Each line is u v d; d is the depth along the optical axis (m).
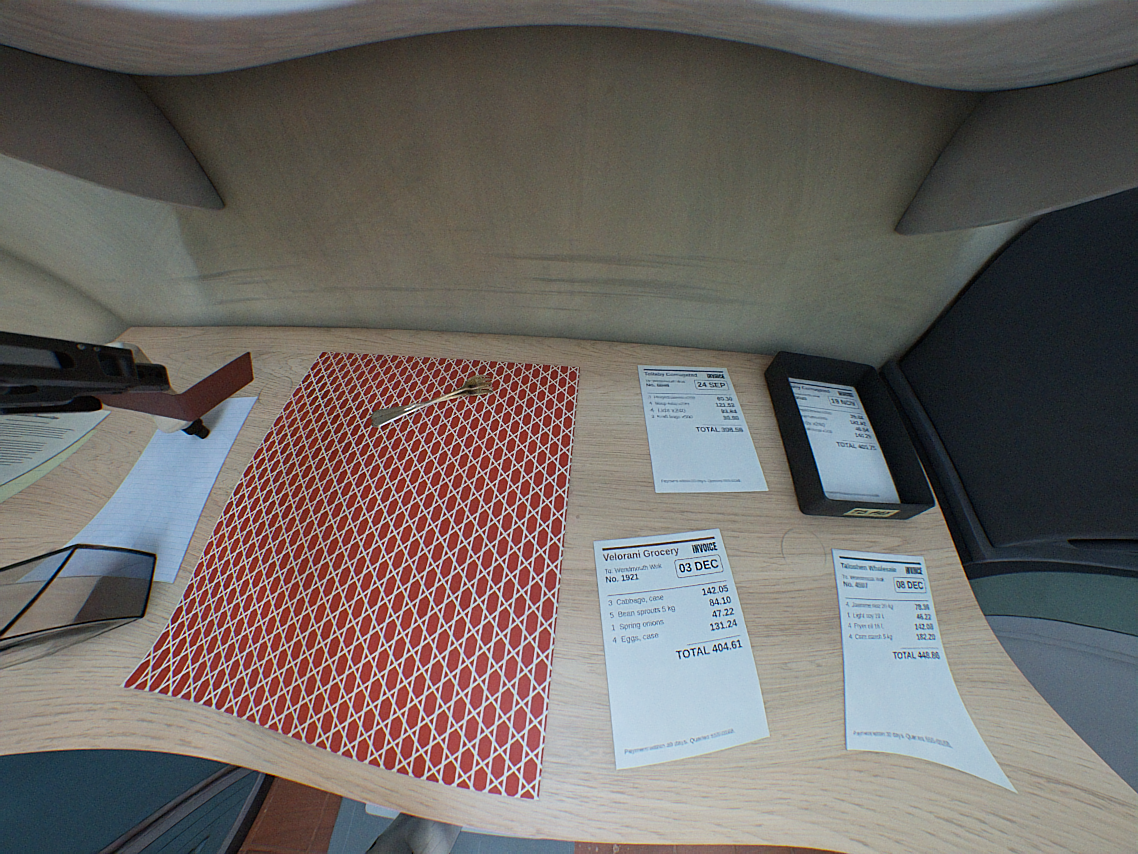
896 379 0.472
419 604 0.297
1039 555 0.283
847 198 0.311
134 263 0.436
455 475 0.382
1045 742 0.210
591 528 0.350
